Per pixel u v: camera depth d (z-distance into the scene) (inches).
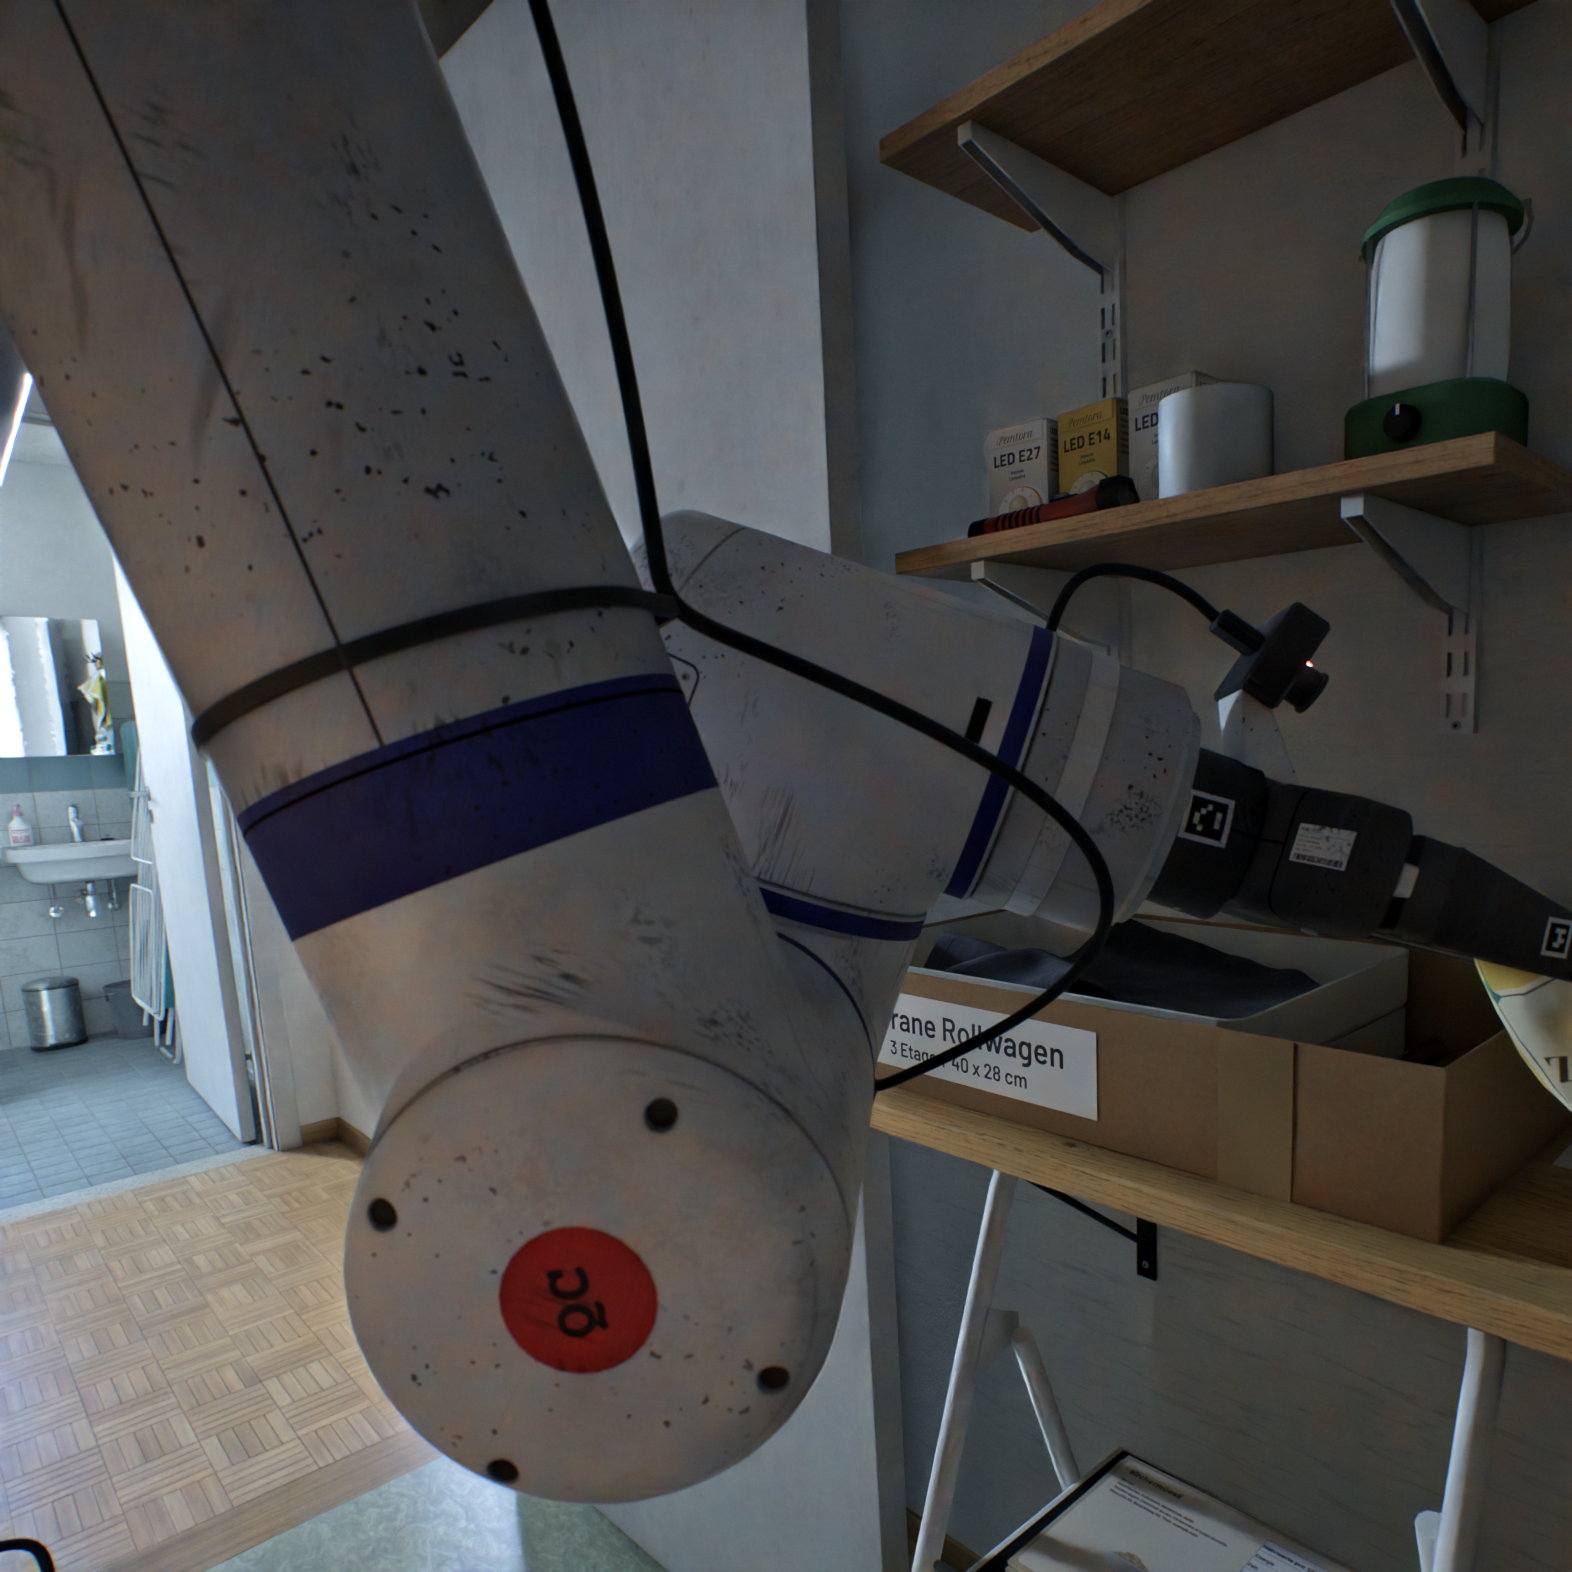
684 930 8.72
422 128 8.23
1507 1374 35.87
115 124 7.10
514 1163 7.86
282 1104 124.47
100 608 180.29
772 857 13.55
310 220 7.47
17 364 14.98
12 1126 137.39
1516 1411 35.82
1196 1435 45.31
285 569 7.54
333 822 7.86
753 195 39.48
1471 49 29.97
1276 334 36.67
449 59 52.83
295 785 7.86
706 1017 8.68
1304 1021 28.52
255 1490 66.72
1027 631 14.24
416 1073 8.06
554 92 9.84
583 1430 8.19
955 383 46.92
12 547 171.83
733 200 40.25
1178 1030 26.10
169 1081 154.46
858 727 13.31
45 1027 173.25
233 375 7.35
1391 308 27.99
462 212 8.40
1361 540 34.65
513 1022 7.99
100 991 184.39
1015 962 32.05
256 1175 117.88
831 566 14.00
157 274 7.23
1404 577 30.75
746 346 40.84
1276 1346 42.02
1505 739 33.36
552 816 8.13
